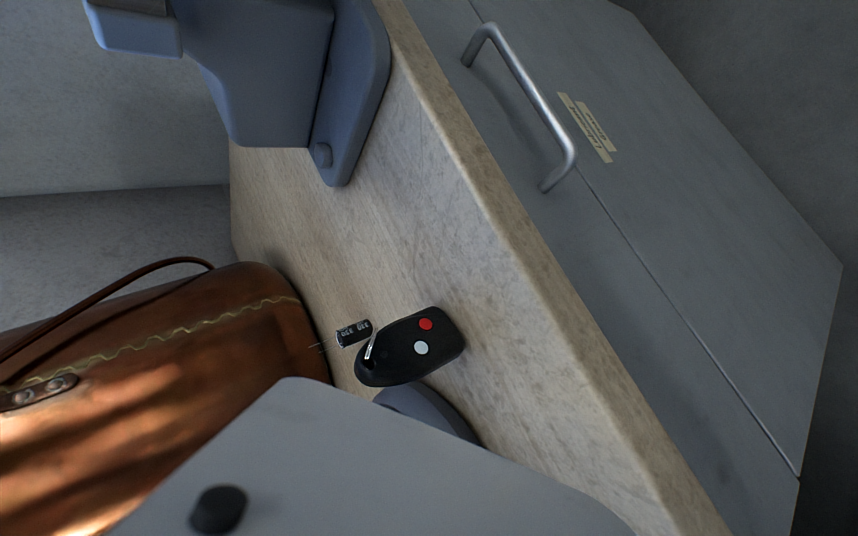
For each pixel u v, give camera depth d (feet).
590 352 0.512
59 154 2.080
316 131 0.867
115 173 2.347
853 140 2.095
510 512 0.179
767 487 0.711
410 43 0.659
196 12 0.558
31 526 0.935
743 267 1.235
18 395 0.983
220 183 2.826
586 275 0.749
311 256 1.295
